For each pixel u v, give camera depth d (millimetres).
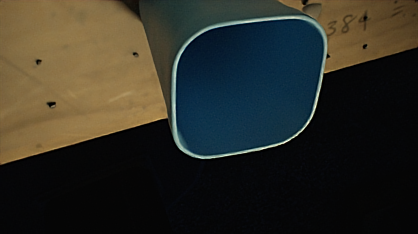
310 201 1710
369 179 1740
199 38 275
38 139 291
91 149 945
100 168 980
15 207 969
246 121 223
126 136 954
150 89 295
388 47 337
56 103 280
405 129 1639
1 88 264
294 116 216
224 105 231
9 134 282
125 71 282
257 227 1689
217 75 249
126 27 267
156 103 303
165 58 188
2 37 248
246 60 248
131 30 269
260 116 225
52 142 295
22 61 259
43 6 246
